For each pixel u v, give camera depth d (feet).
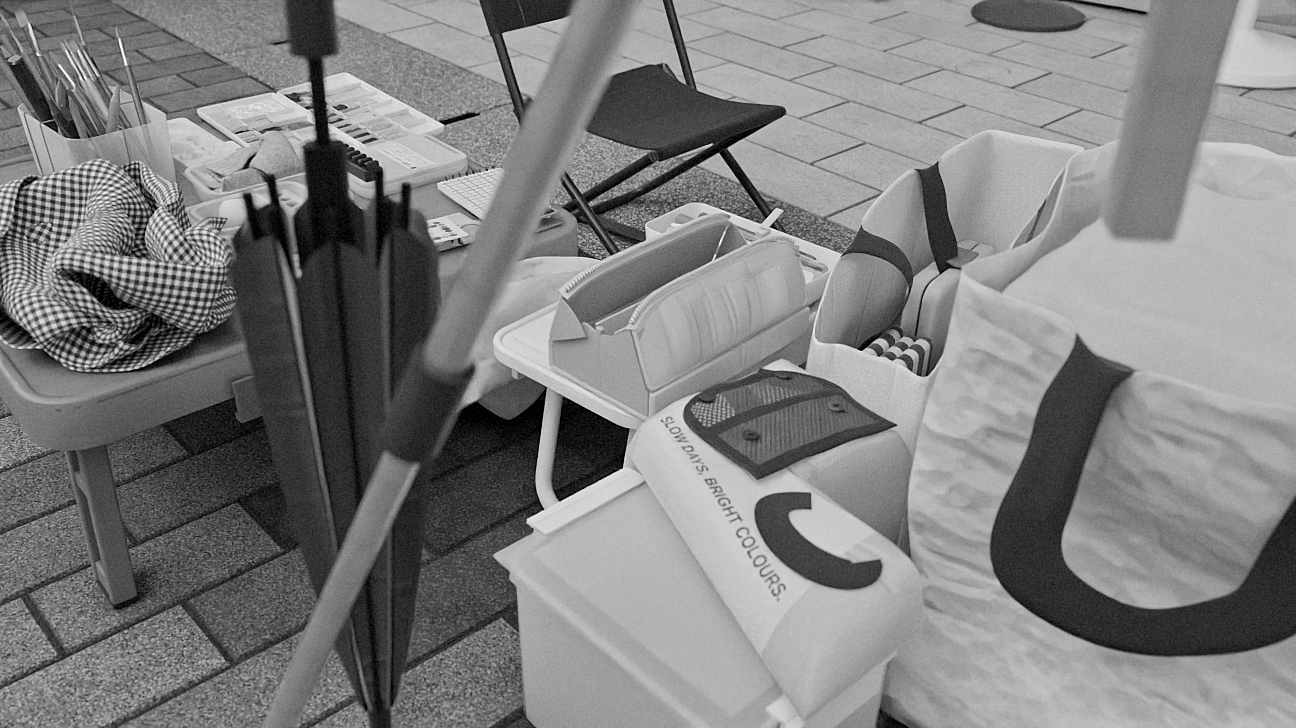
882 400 3.201
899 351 3.409
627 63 7.681
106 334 2.984
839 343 3.526
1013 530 2.346
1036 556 2.350
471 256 1.382
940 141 6.549
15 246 3.111
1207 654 2.294
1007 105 7.072
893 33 8.346
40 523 3.651
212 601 3.365
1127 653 2.559
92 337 3.071
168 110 6.812
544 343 3.440
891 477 3.048
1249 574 2.130
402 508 1.971
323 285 1.688
